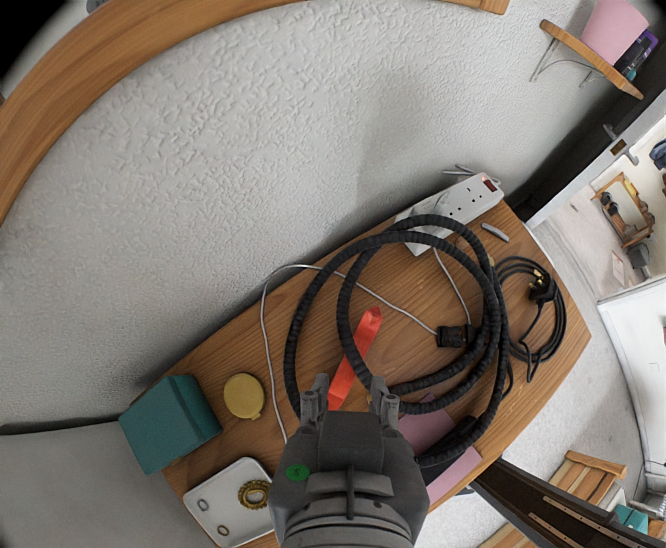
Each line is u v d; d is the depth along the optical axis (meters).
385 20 0.097
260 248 0.289
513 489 0.538
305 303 0.332
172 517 0.291
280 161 0.189
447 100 0.218
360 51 0.120
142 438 0.230
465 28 0.116
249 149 0.157
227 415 0.312
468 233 0.301
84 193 0.080
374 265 0.368
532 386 0.342
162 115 0.086
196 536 0.305
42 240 0.067
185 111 0.095
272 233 0.279
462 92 0.212
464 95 0.219
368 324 0.285
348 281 0.311
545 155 0.693
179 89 0.079
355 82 0.149
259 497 0.284
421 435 0.317
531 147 0.526
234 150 0.149
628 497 0.978
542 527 0.347
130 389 0.316
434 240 0.306
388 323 0.351
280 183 0.215
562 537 0.277
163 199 0.139
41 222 0.060
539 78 0.221
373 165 0.276
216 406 0.313
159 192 0.131
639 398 1.102
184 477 0.283
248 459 0.283
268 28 0.074
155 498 0.289
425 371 0.340
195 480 0.284
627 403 1.171
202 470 0.290
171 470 0.283
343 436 0.110
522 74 0.204
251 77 0.102
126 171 0.096
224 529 0.265
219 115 0.114
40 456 0.105
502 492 0.562
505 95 0.246
